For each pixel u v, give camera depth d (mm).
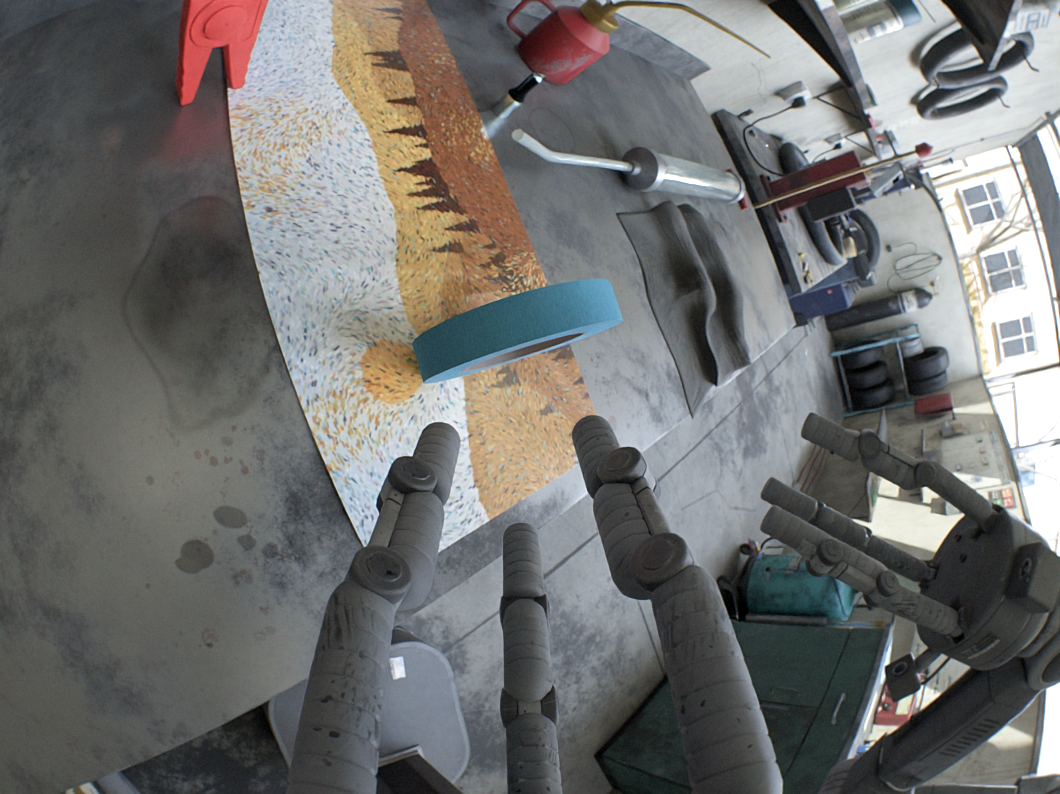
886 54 749
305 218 271
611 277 469
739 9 576
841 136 1520
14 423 131
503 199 389
